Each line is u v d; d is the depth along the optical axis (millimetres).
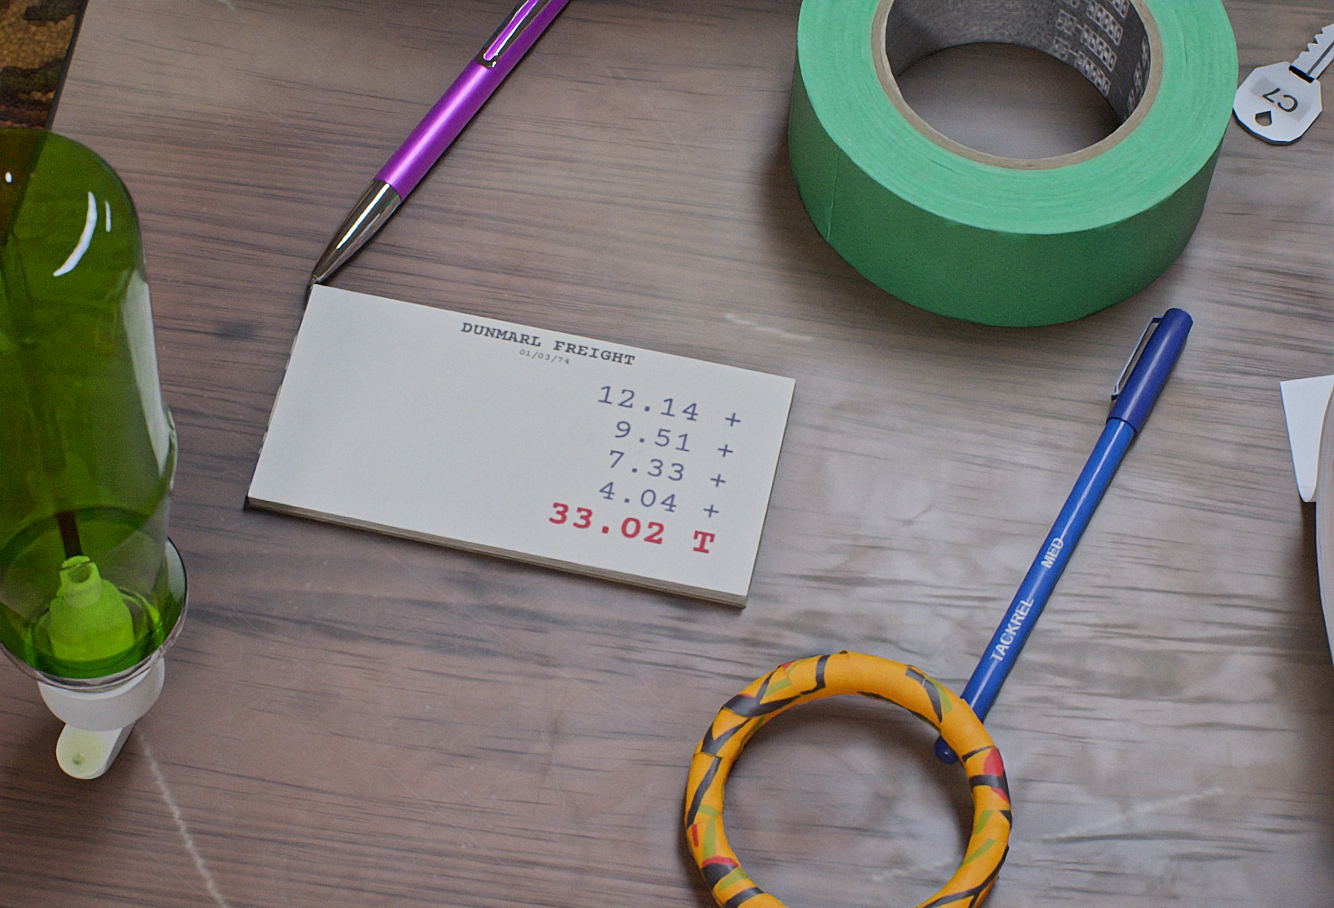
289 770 866
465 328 926
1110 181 901
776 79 976
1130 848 860
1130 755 873
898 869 856
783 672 863
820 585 896
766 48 982
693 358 929
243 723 873
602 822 861
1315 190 962
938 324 937
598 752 871
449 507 898
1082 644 889
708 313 937
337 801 862
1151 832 863
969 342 934
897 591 896
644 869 855
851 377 928
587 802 864
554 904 850
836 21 925
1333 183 963
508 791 865
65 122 964
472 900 850
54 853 853
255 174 956
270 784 864
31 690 876
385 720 874
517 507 899
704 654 885
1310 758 874
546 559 893
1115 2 940
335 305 929
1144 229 908
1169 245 932
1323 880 857
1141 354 926
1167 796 868
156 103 968
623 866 855
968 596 895
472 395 915
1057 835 862
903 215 904
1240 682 884
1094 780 870
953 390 926
